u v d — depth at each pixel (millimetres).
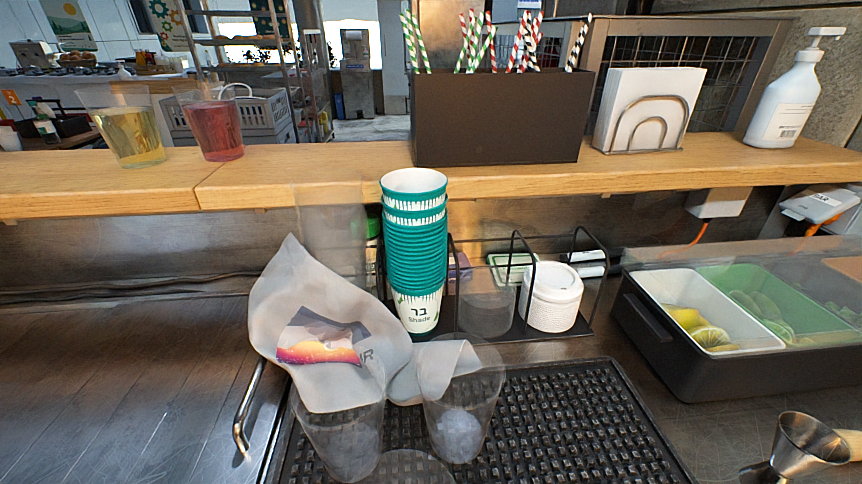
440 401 402
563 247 675
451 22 2853
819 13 657
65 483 322
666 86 541
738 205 618
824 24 650
